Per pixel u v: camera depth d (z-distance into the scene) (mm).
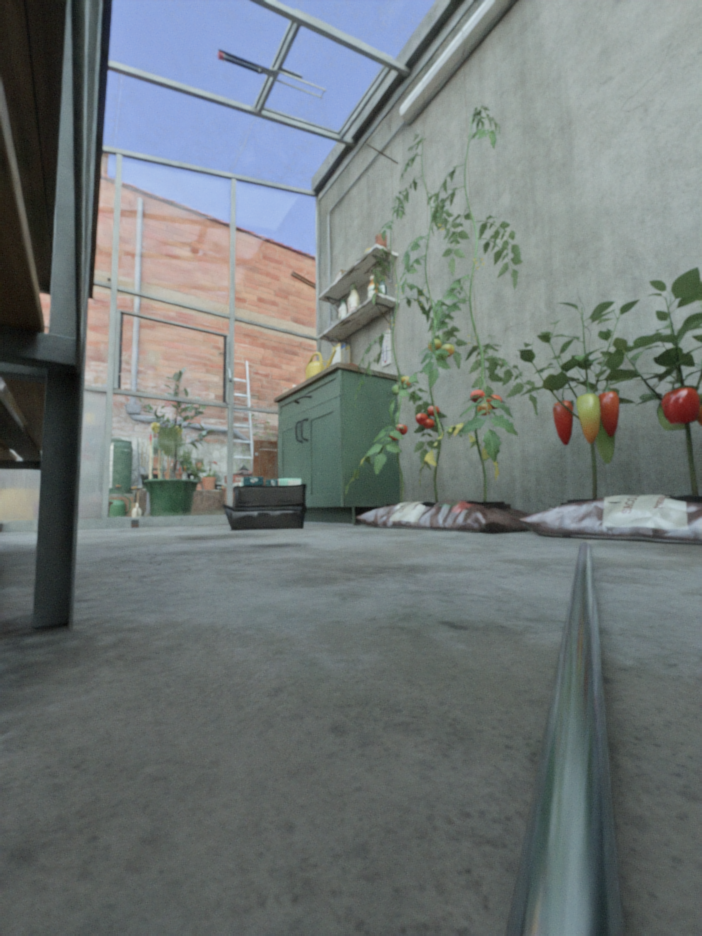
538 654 254
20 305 287
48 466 341
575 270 1505
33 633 315
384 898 97
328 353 3021
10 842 116
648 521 975
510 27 1788
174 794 134
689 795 130
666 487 1247
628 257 1360
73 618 358
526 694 201
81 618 358
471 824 120
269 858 109
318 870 105
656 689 204
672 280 1256
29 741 167
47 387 345
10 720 184
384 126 2543
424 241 2194
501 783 137
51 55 602
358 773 143
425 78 2123
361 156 2751
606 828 95
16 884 103
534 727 171
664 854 108
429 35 2169
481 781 138
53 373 349
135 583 526
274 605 394
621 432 1355
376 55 2180
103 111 688
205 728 174
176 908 96
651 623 316
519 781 138
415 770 144
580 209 1499
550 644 272
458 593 435
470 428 1347
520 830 117
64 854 111
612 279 1399
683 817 121
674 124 1267
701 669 228
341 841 114
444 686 211
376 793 133
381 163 2554
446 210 1884
